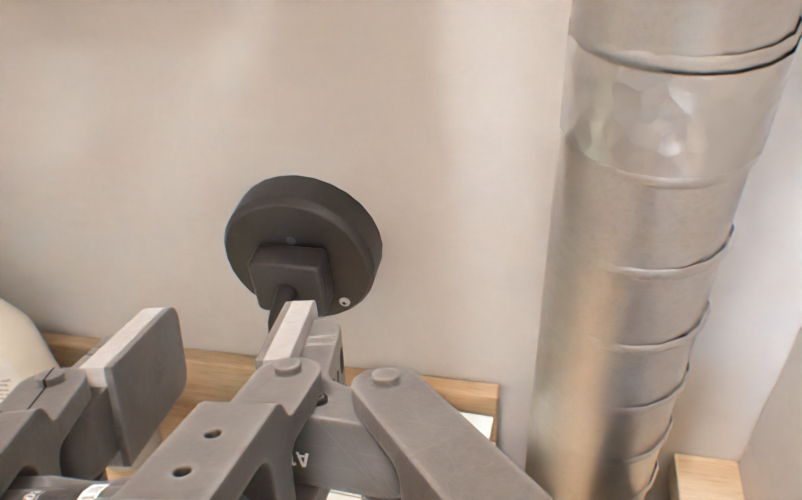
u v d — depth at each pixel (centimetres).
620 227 35.6
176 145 50.7
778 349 52.1
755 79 29.6
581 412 46.2
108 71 47.6
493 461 9.3
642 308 38.6
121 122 50.3
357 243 49.4
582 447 48.4
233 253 52.5
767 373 54.0
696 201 33.8
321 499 12.3
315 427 11.8
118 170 53.5
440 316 57.1
